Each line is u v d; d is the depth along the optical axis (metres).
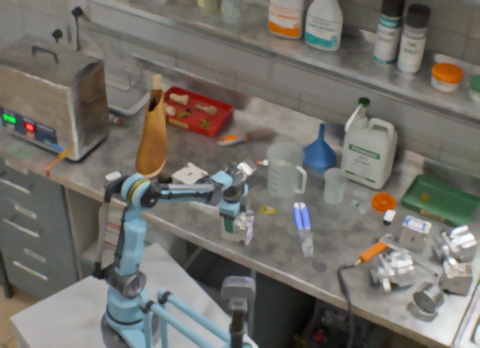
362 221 2.279
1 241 2.887
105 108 2.468
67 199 2.520
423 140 2.380
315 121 2.539
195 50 2.606
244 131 2.600
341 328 2.539
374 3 2.197
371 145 2.296
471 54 2.130
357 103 2.388
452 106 2.023
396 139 2.331
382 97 2.327
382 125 2.284
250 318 2.375
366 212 2.310
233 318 1.409
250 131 2.580
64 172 2.406
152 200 1.722
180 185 1.765
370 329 2.535
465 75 2.137
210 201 1.917
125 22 2.698
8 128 2.515
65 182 2.398
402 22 2.184
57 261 2.758
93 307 2.062
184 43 2.613
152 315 1.951
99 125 2.471
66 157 2.463
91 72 2.326
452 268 2.049
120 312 1.873
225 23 2.312
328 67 2.159
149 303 1.631
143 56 2.798
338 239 2.218
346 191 2.381
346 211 2.311
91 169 2.422
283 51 2.207
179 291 2.117
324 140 2.461
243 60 2.524
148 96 2.732
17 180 2.579
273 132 2.581
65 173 2.403
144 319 1.681
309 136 2.590
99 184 2.368
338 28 2.155
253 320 2.380
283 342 2.827
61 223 2.594
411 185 2.375
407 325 1.982
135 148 2.510
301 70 2.426
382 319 2.008
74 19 2.873
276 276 2.129
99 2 2.712
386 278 2.049
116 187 1.739
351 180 2.422
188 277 2.158
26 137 2.494
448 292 2.073
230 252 2.173
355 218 2.288
